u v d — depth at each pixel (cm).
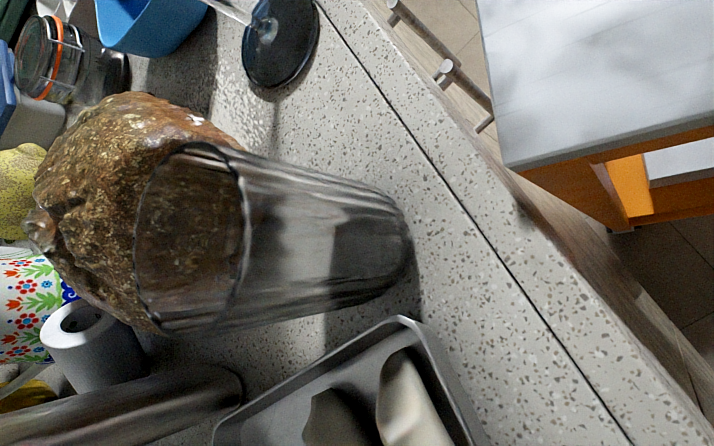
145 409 20.7
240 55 28.6
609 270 51.3
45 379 42.0
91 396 21.3
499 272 17.4
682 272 82.1
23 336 29.9
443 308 18.7
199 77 31.2
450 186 19.1
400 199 20.5
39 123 49.2
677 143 16.5
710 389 46.9
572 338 15.7
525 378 16.5
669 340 49.1
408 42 53.6
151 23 28.1
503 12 16.9
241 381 25.7
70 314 26.4
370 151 21.7
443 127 19.5
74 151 22.3
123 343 27.2
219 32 30.3
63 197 21.3
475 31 111.2
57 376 40.5
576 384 15.5
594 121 14.6
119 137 22.2
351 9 23.3
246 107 27.8
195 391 23.1
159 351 31.0
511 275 17.4
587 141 14.7
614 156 17.4
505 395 16.9
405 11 32.5
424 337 16.7
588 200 29.2
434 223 19.3
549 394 16.0
